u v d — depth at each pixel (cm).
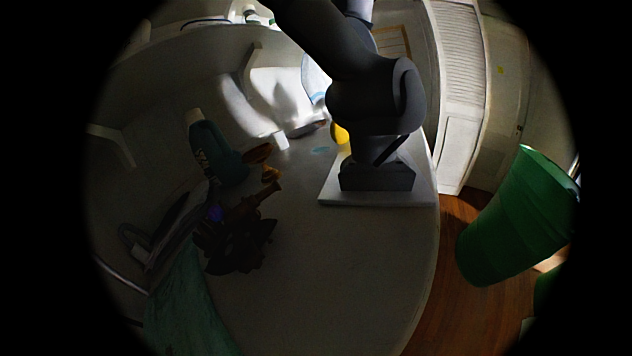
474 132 48.0
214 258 7.1
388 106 7.2
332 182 16.3
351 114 11.6
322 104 79.9
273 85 46.8
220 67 20.4
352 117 12.3
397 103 6.7
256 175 28.8
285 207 15.8
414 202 10.3
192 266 6.9
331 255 9.3
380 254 8.2
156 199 15.6
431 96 66.3
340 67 7.2
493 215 25.2
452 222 71.7
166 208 18.9
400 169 10.7
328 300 6.2
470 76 25.0
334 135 27.5
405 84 5.6
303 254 9.8
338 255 9.1
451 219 74.3
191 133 17.0
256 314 5.1
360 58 6.1
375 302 5.3
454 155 71.1
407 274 6.2
